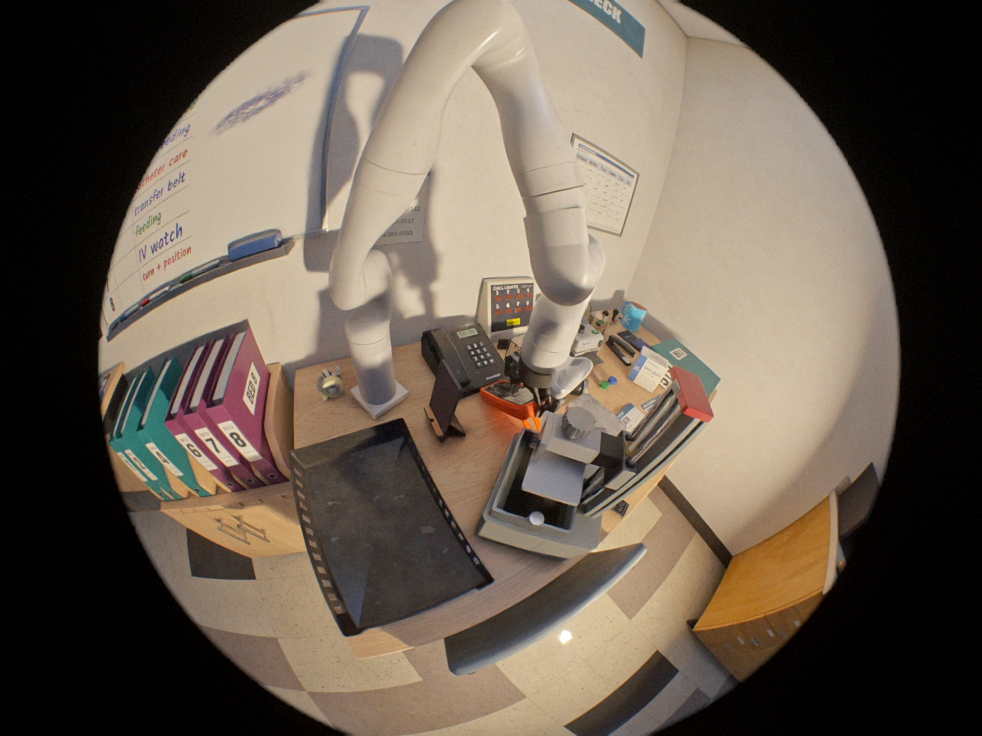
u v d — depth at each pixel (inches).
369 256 14.11
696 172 26.65
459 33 2.84
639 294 47.27
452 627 9.03
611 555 14.10
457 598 10.79
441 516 15.16
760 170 15.32
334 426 18.67
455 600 10.65
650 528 40.48
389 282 15.57
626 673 13.78
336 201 15.46
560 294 9.90
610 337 36.74
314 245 16.72
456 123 15.70
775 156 10.88
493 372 26.52
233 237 10.52
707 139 20.85
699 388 7.24
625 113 20.34
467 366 25.86
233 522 12.23
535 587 12.01
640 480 9.12
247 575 15.31
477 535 14.28
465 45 3.37
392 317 26.38
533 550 13.02
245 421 11.73
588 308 45.79
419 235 22.03
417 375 25.62
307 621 15.23
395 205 9.70
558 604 10.29
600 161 25.18
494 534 12.80
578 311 12.53
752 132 11.94
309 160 11.22
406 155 7.48
